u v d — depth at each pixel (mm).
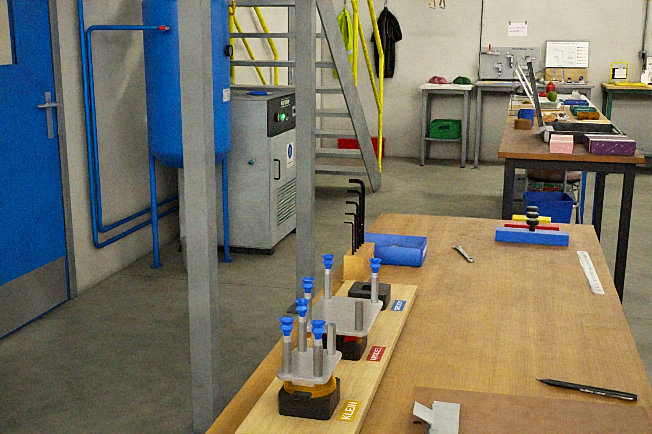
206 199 2558
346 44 8827
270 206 4918
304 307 1076
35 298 3845
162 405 2997
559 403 1116
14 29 3585
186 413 2935
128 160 4706
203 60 2459
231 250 5083
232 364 3371
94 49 4257
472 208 6417
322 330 997
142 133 4860
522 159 3394
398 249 1774
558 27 8339
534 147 3527
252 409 1061
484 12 8487
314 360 1008
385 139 9066
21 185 3683
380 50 6865
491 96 8668
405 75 8845
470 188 7249
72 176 4123
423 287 1633
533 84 3653
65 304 4100
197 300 2650
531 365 1251
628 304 4152
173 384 3176
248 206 4952
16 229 3666
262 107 4782
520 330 1399
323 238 5451
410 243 1875
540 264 1801
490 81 8448
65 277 4094
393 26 8698
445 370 1231
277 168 4984
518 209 6391
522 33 8439
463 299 1561
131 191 4767
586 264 1800
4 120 3532
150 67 4291
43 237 3881
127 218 4672
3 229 3573
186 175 2556
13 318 3684
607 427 1049
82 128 4189
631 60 8239
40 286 3880
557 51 8305
